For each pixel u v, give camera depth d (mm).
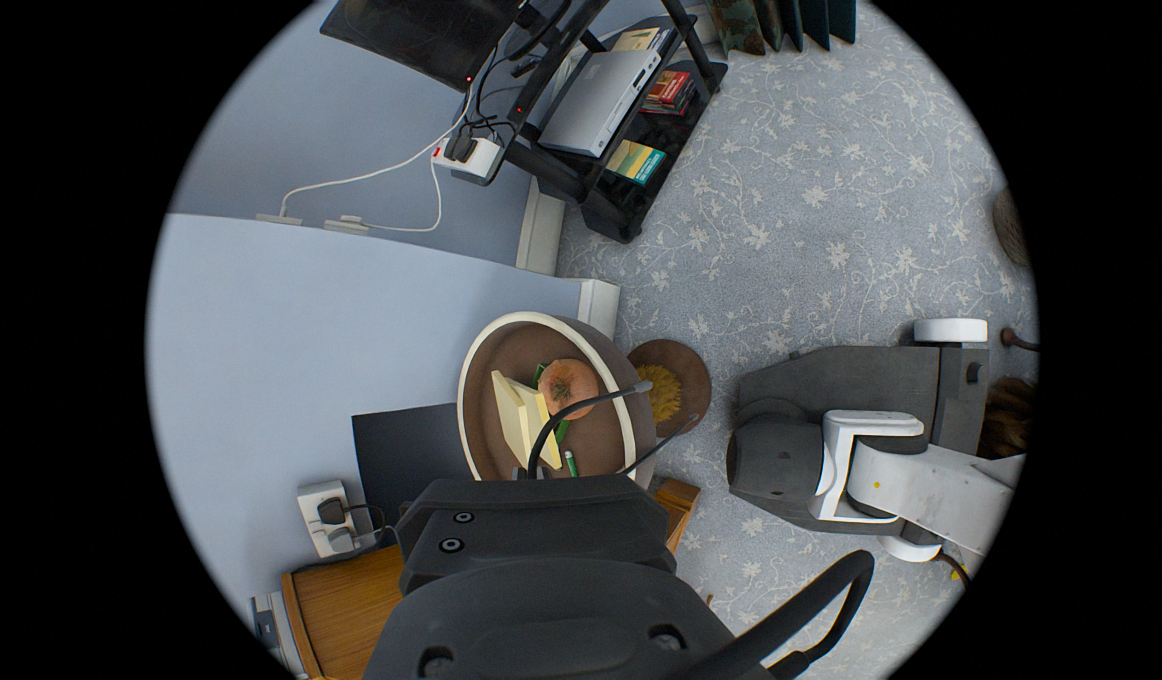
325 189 442
